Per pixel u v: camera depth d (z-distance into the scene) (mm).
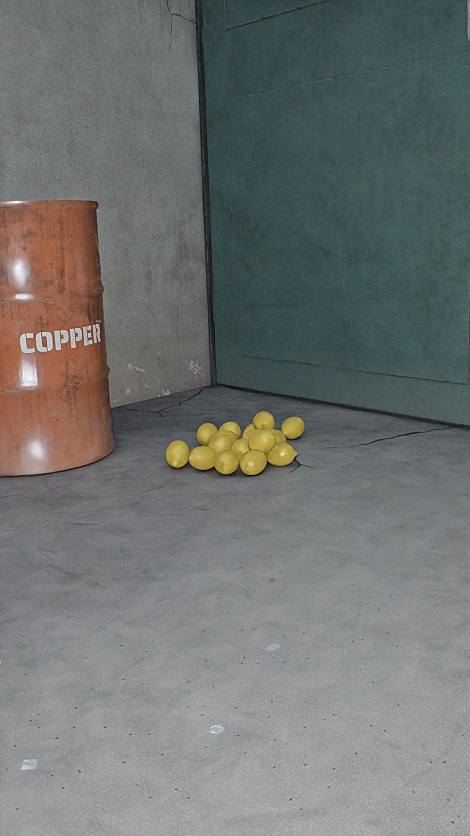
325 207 2168
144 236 2376
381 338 2118
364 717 838
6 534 1394
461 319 1933
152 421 2190
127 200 2310
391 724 825
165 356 2508
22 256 1623
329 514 1438
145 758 784
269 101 2238
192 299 2561
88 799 728
